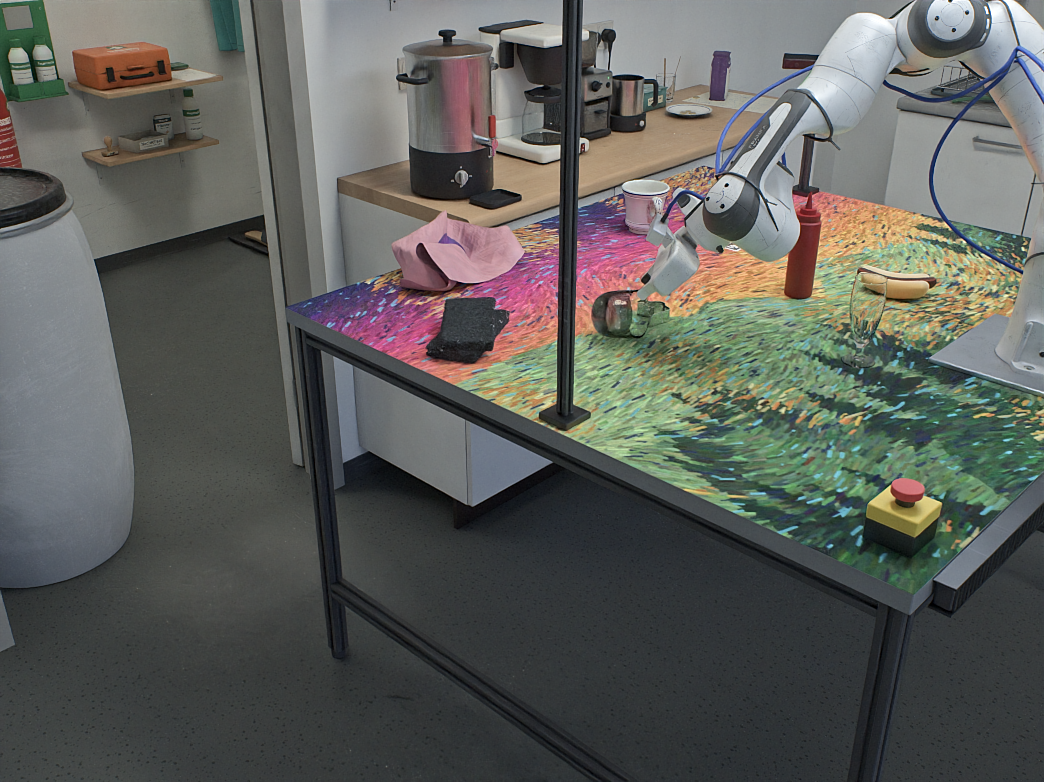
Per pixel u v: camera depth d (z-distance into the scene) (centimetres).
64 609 267.2
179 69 458.2
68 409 257.2
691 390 180.0
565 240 156.9
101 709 236.9
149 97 461.6
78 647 254.8
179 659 250.8
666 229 187.4
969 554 139.7
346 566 282.0
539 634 257.9
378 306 212.4
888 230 251.5
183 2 459.3
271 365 388.6
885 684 140.8
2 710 237.0
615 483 164.5
